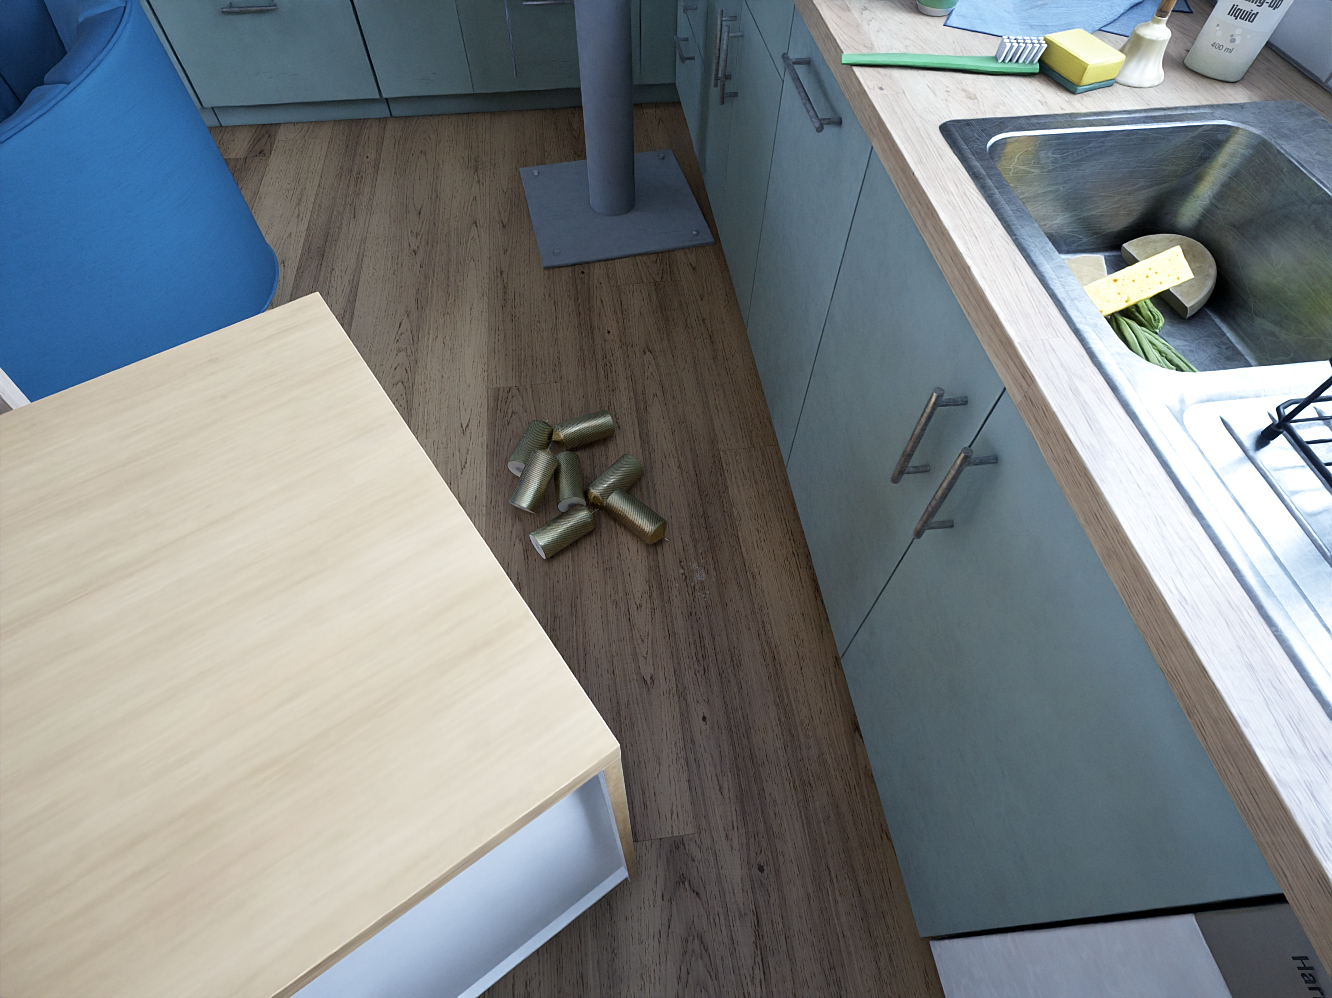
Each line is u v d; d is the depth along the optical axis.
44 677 0.524
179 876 0.452
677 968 1.130
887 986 1.120
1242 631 0.493
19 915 0.439
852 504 1.172
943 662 0.900
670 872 1.208
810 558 1.560
